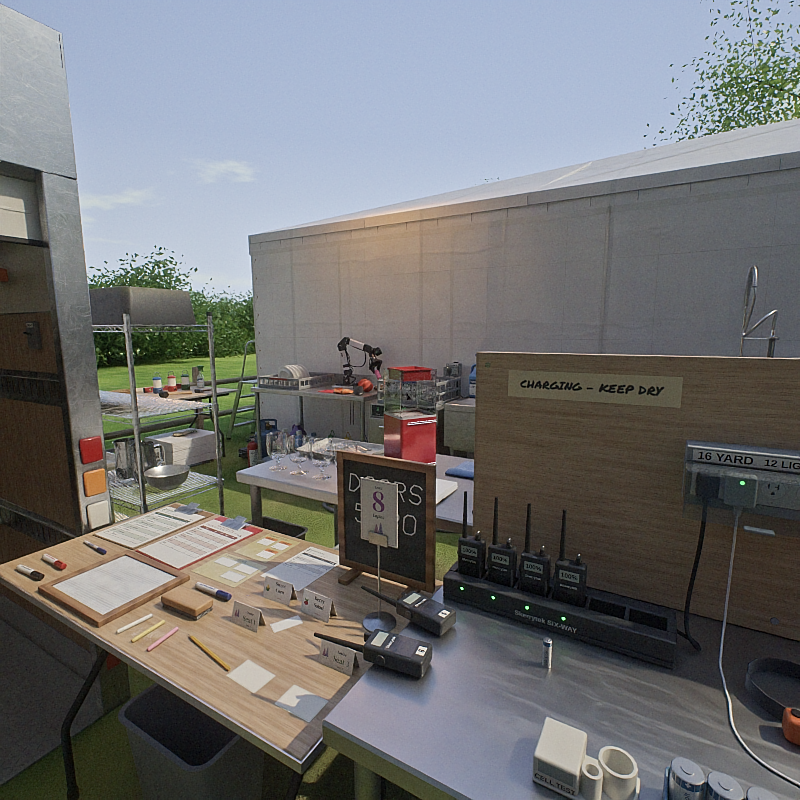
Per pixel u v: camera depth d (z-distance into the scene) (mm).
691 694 728
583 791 562
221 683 914
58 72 1457
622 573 989
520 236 3615
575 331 3506
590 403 976
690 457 842
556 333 3574
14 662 2000
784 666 767
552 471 1036
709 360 860
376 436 3628
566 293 3502
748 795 507
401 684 752
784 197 2797
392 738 653
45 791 1449
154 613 1141
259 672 942
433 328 4106
